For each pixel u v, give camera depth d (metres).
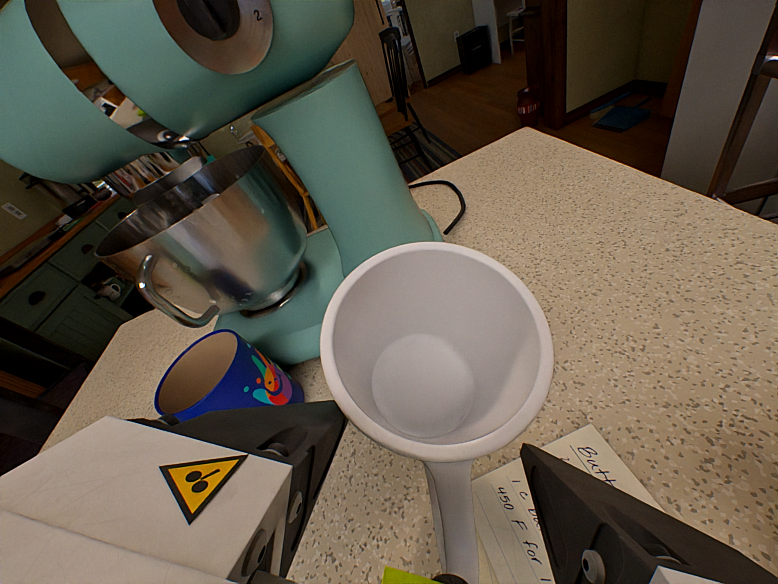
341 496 0.240
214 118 0.251
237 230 0.279
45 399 1.036
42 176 0.262
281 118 0.238
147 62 0.203
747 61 0.941
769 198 1.043
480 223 0.408
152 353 0.499
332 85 0.229
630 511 0.077
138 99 0.218
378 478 0.239
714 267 0.252
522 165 0.465
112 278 2.224
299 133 0.248
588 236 0.324
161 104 0.224
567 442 0.207
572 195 0.377
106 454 0.055
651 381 0.215
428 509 0.213
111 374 0.503
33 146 0.235
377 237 0.318
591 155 0.418
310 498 0.082
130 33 0.193
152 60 0.202
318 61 0.237
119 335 0.593
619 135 1.954
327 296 0.365
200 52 0.201
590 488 0.086
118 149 0.249
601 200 0.353
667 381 0.212
